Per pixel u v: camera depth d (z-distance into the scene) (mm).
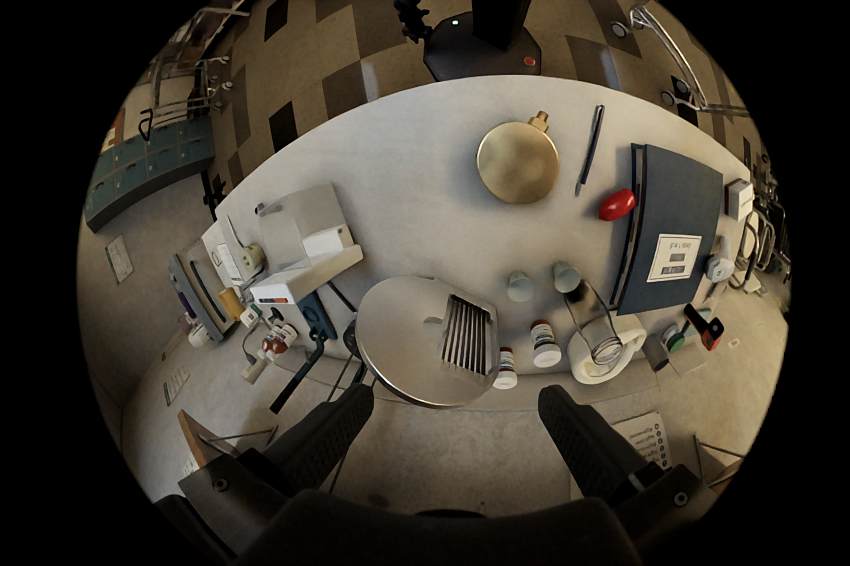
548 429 71
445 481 287
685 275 184
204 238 557
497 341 289
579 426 51
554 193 234
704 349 239
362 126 230
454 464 318
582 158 195
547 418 76
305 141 249
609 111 141
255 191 318
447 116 209
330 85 781
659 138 122
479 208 272
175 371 510
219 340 716
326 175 281
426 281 330
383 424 422
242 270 489
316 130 237
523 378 450
